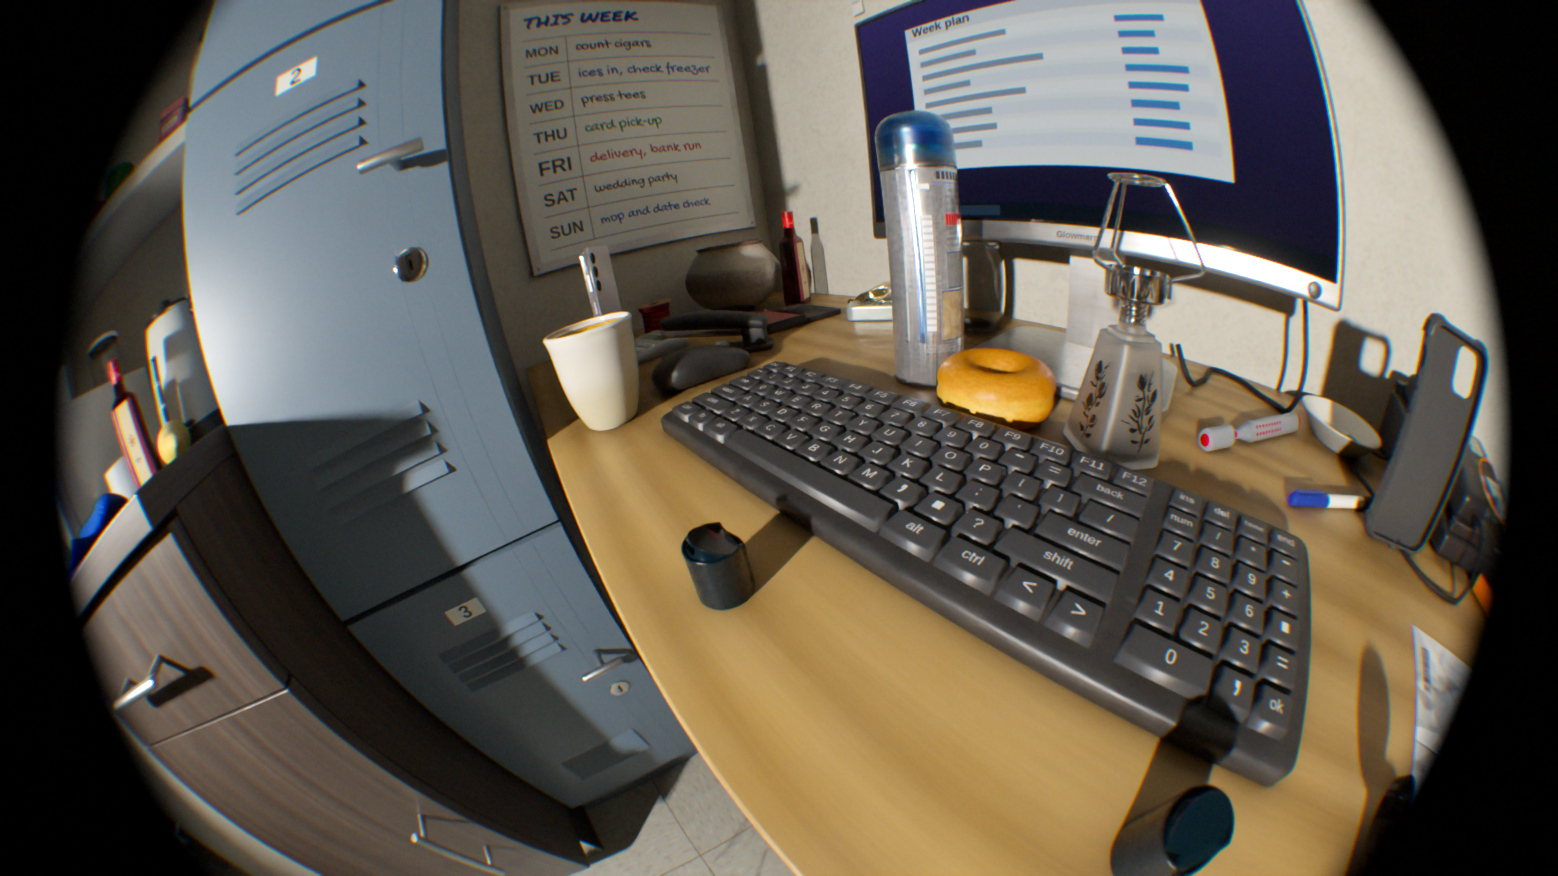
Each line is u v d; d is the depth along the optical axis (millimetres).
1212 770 55
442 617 324
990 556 152
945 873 67
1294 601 71
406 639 298
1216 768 55
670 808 587
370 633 268
